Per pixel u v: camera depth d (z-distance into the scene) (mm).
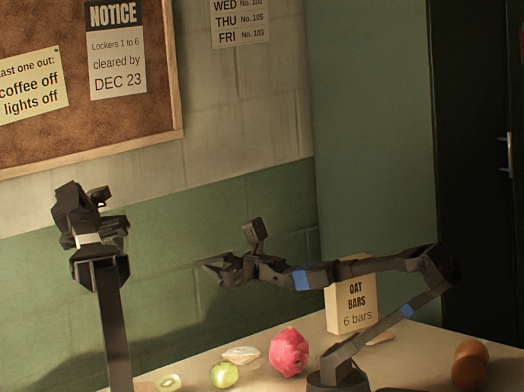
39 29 3493
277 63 4024
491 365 3216
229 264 2999
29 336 3596
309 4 4041
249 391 3172
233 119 3944
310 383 2961
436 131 3806
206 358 3396
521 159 4050
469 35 3845
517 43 3978
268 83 4011
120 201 3728
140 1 3674
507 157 4013
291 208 4124
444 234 3876
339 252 4161
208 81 3871
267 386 3193
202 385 3229
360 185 4039
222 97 3909
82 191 2976
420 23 3749
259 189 4036
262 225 2987
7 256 3526
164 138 3769
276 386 3189
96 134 3637
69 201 2921
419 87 3798
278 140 4061
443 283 2810
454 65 3821
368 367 3259
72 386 3699
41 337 3619
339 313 3475
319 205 4183
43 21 3497
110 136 3666
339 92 4025
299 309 4193
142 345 3831
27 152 3512
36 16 3483
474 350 3142
